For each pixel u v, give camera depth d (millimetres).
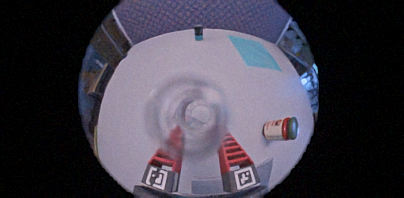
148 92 264
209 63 312
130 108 236
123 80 311
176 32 517
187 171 146
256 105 223
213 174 138
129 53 463
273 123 143
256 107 220
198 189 103
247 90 250
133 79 303
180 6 314
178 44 403
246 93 245
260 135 177
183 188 112
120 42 1117
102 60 1259
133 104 243
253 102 229
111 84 313
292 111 187
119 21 219
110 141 157
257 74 283
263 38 501
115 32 863
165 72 302
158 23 418
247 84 261
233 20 417
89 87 495
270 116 199
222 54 340
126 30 348
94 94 1043
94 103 1020
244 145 172
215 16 407
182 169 149
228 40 415
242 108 223
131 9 188
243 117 210
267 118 198
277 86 252
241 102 232
